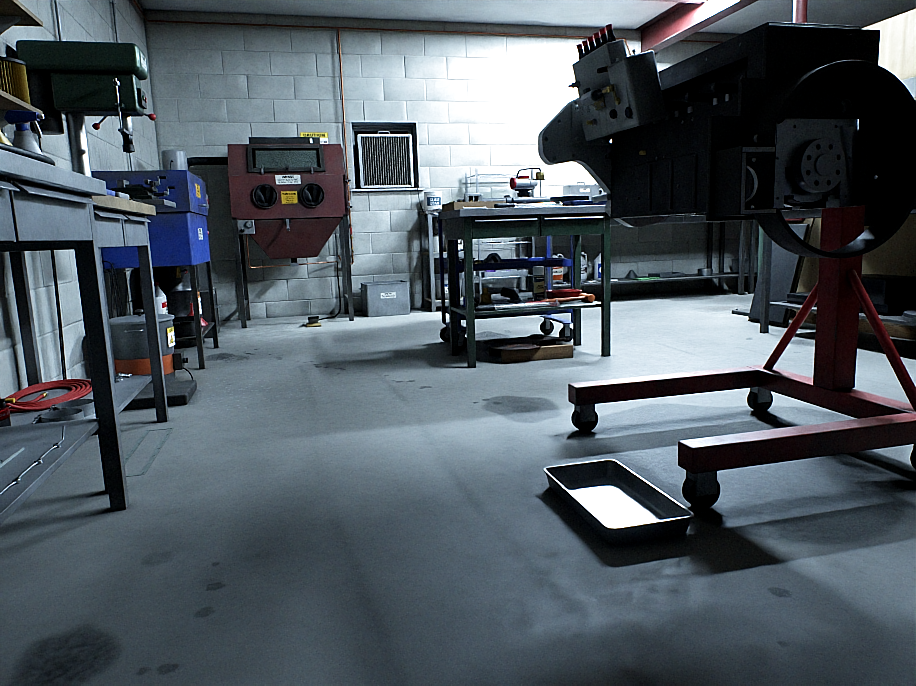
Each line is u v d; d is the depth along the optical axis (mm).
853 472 1943
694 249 7302
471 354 3622
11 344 2577
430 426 2561
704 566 1441
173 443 2462
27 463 1476
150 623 1300
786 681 1072
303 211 5599
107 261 3575
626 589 1361
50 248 1856
